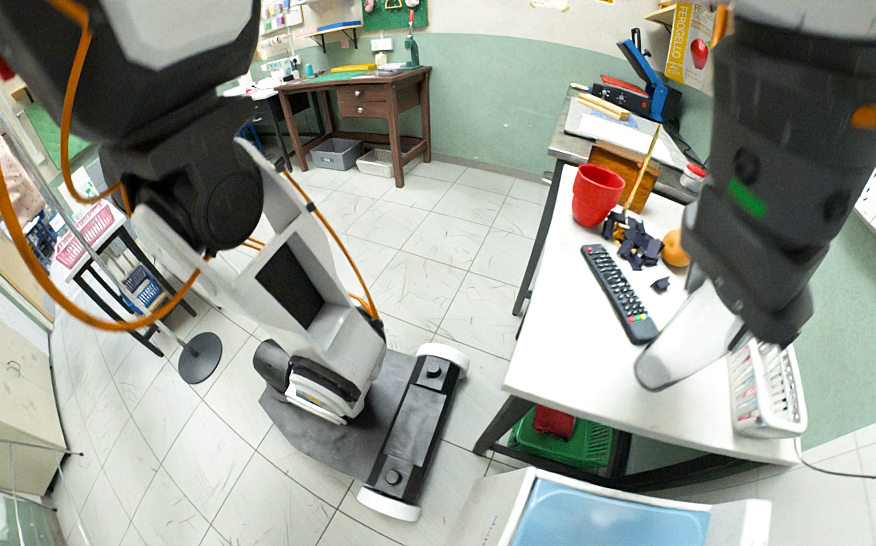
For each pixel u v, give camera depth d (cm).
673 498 42.4
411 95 172.1
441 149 217.8
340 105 164.2
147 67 9.3
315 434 79.5
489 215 176.7
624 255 42.5
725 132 7.4
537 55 135.4
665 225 48.6
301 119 245.7
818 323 20.5
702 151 73.7
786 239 7.1
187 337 119.9
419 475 70.9
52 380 85.0
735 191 8.1
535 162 192.7
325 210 185.4
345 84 159.3
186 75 13.1
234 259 157.3
